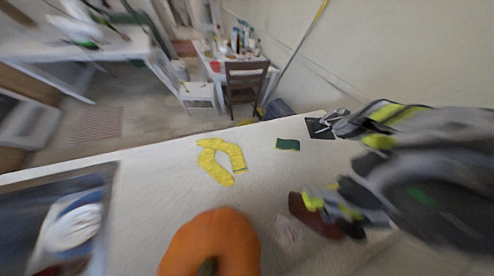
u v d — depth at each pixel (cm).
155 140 136.6
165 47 222.9
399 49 50.2
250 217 32.7
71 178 34.6
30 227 37.4
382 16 50.9
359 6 55.9
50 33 125.9
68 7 85.8
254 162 42.5
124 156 39.5
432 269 20.1
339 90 78.5
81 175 35.0
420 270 20.5
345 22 62.6
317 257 28.0
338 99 81.3
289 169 42.2
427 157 8.9
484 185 8.7
